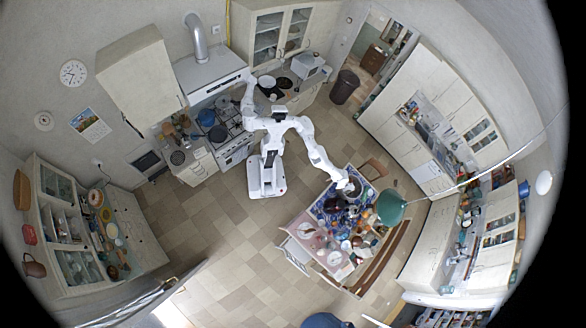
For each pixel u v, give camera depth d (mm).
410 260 1728
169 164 1632
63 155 844
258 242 2031
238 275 1708
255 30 1375
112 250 944
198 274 1612
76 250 469
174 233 1886
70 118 802
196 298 1374
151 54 876
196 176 2048
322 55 3568
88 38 649
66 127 795
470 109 1514
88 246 631
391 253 1359
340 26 3116
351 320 1262
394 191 1074
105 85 738
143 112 1114
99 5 577
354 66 4725
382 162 3010
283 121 1399
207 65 1410
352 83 3109
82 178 1159
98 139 1162
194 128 1924
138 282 1061
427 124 2554
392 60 4161
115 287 684
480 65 1276
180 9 1065
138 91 970
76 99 792
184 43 1322
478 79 1389
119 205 1416
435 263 1198
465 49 1414
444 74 1727
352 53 4999
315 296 1586
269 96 2351
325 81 3963
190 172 1851
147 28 933
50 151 688
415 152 2511
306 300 1545
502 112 1094
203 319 1171
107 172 1471
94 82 872
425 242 1774
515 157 866
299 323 1289
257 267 1814
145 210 1960
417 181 2670
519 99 714
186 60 1420
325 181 2682
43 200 407
